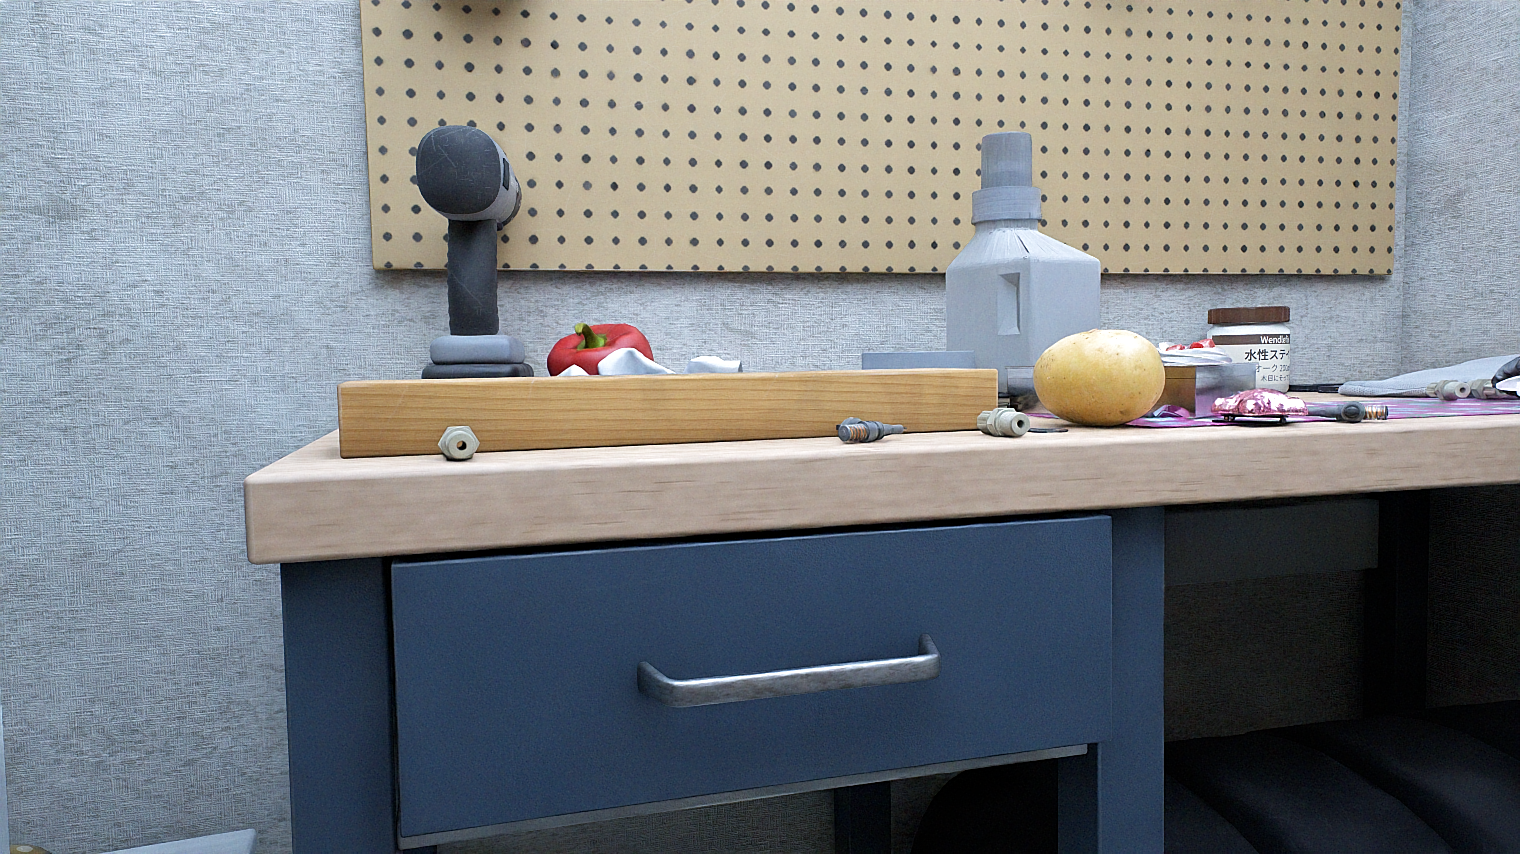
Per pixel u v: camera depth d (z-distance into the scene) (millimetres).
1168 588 1201
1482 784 853
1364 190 1222
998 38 1082
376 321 946
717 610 526
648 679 503
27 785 894
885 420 631
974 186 1085
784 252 1032
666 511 514
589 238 979
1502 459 661
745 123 1013
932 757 564
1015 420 588
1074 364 647
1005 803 857
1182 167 1152
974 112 1079
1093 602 586
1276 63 1177
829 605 542
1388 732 943
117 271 888
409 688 487
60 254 876
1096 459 580
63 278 878
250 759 940
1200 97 1153
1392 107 1225
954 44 1068
